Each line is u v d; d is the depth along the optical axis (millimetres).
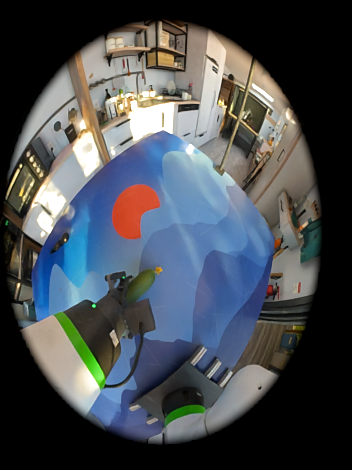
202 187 443
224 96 1538
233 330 233
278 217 675
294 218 324
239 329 230
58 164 444
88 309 94
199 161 518
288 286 282
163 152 542
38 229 456
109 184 460
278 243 559
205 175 475
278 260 522
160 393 149
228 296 281
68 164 537
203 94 882
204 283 303
